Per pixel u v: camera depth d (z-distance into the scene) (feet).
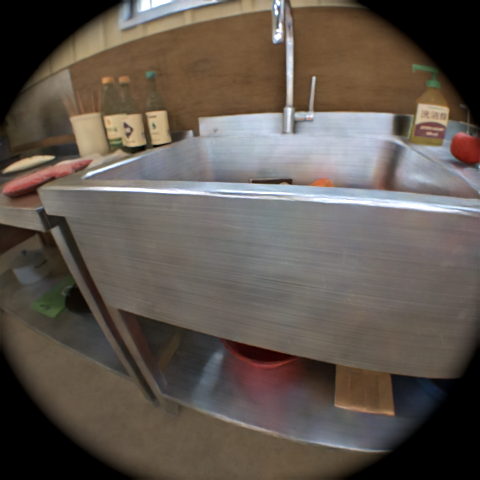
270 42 2.000
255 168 2.314
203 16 2.384
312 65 1.995
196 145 2.304
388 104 1.947
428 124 1.537
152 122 2.376
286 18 1.666
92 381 2.823
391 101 1.926
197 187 0.800
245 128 2.432
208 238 0.880
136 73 2.531
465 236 0.559
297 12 1.795
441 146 1.660
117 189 0.885
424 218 0.580
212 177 2.499
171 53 2.308
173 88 2.501
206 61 2.255
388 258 0.689
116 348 1.974
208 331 1.189
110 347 2.588
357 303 0.808
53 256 4.495
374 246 0.666
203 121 2.534
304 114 2.043
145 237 0.990
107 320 1.791
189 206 0.810
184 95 2.506
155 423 2.387
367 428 1.700
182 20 2.465
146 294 1.206
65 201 1.028
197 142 2.303
